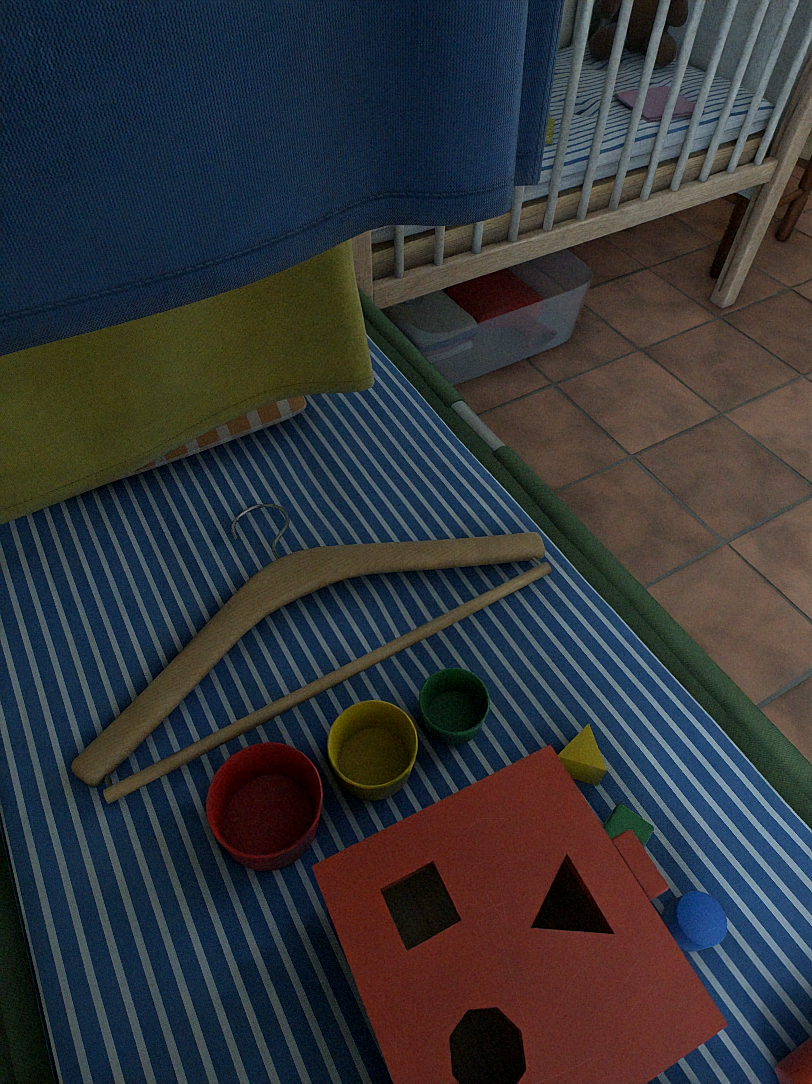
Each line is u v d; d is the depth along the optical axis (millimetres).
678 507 1279
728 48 1416
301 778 522
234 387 623
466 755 551
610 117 1273
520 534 645
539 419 1421
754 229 1509
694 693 601
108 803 499
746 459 1356
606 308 1664
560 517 711
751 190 1495
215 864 494
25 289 251
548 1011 345
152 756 539
